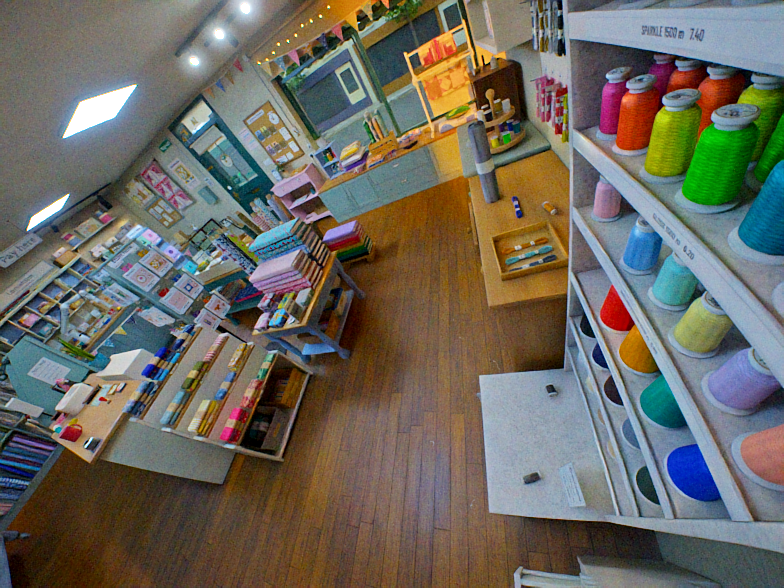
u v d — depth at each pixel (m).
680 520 0.243
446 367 1.590
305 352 2.107
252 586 1.195
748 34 0.095
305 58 3.950
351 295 2.349
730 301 0.147
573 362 0.743
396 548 1.084
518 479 0.775
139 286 1.497
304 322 1.632
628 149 0.265
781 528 0.123
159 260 1.623
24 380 2.069
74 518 2.180
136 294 1.561
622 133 0.260
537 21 0.780
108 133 2.505
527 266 0.753
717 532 0.181
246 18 2.292
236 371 1.633
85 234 4.266
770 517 0.146
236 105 3.418
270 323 1.718
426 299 2.057
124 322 3.422
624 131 0.256
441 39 2.428
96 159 2.886
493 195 1.044
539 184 1.010
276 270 1.739
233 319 3.208
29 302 3.534
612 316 0.417
